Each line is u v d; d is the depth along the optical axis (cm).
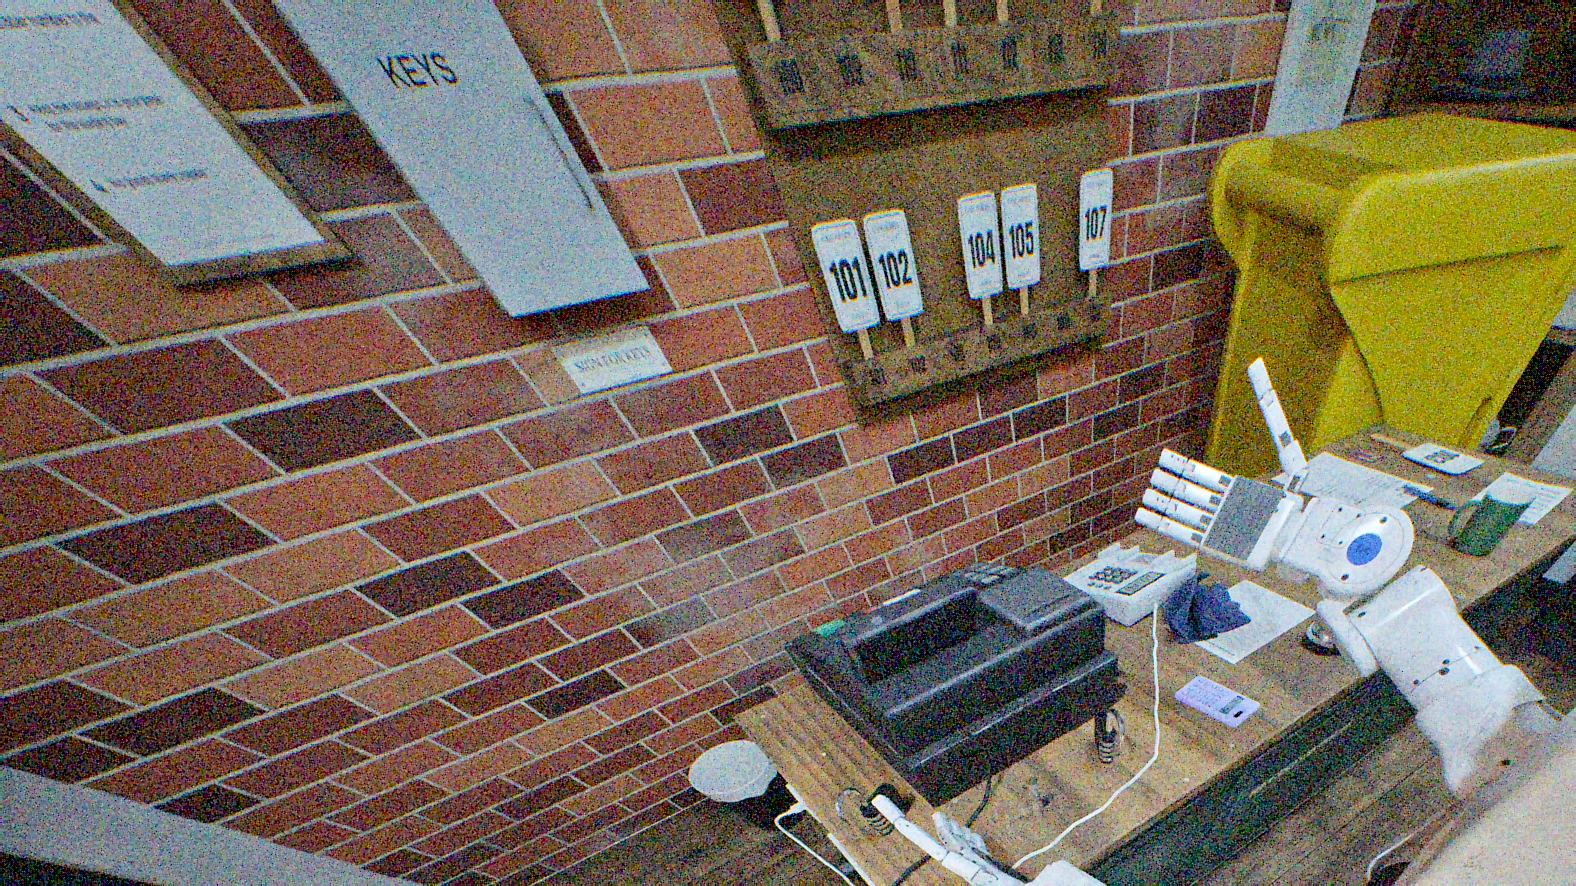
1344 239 101.8
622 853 177.9
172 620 92.4
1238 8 117.9
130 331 72.8
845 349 119.6
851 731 77.6
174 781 106.9
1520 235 106.4
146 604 89.6
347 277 79.2
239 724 106.5
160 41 61.5
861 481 142.9
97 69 61.0
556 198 81.0
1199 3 113.4
